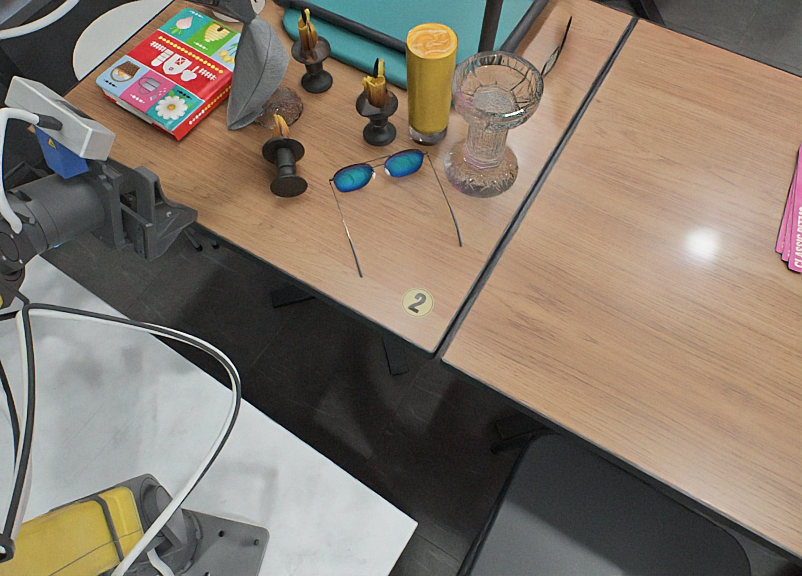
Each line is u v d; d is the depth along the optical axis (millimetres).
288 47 850
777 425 596
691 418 599
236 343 1420
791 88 814
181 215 558
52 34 1422
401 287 668
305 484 590
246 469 597
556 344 636
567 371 622
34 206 435
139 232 504
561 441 868
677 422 597
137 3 1150
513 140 770
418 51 628
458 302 660
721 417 600
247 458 602
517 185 736
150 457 602
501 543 804
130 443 609
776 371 623
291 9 862
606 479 844
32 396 322
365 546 564
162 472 596
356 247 693
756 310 656
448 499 1255
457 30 842
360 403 1352
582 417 599
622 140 770
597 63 836
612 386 615
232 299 1475
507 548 802
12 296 370
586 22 875
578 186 735
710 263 684
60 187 454
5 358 652
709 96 806
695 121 785
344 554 561
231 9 599
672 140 770
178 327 1440
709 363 627
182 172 744
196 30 821
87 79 819
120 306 1466
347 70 829
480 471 1282
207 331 1435
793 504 561
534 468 850
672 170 747
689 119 787
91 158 418
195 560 549
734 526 564
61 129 410
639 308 657
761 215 715
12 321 673
